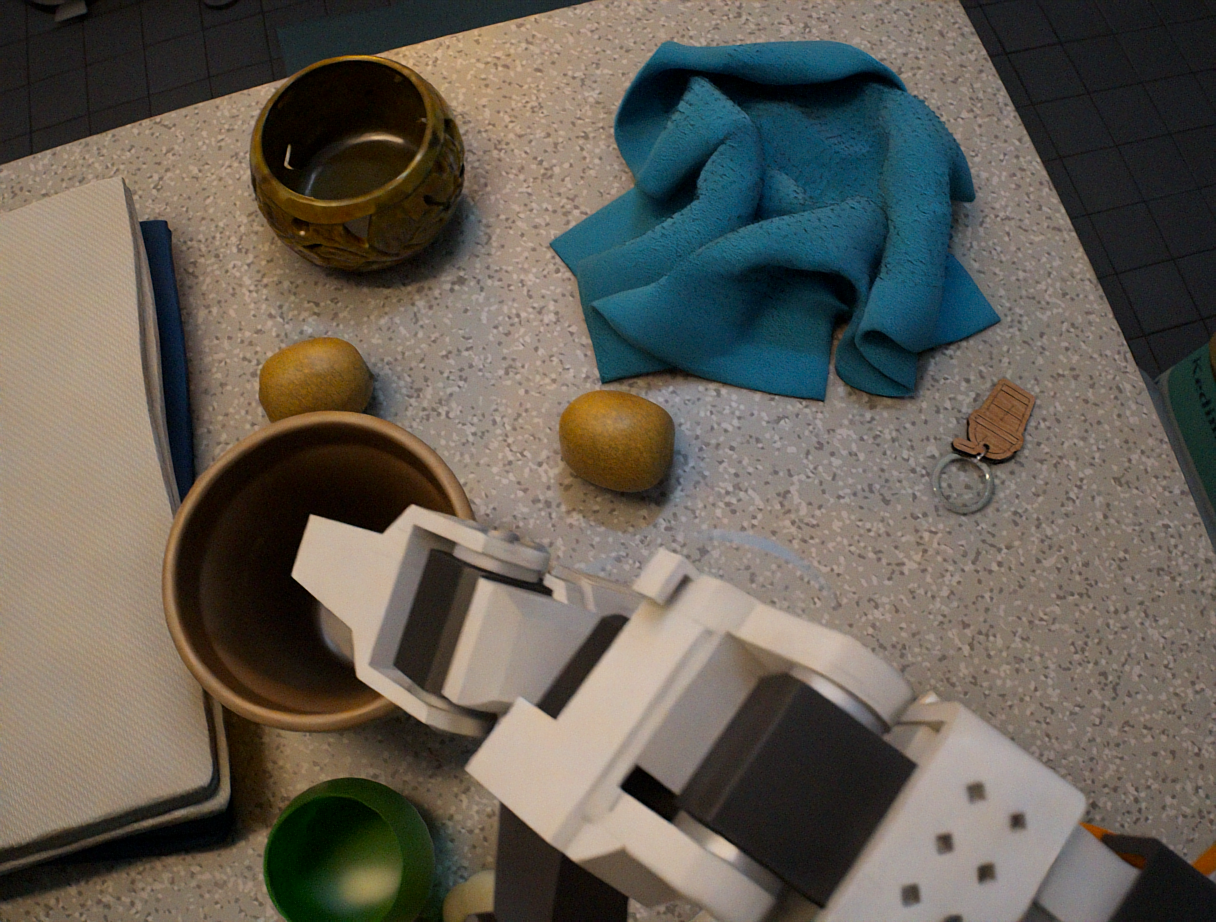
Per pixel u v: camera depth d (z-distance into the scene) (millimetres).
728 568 479
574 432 453
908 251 471
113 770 407
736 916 175
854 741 181
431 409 502
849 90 546
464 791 450
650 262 482
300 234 478
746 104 547
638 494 489
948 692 461
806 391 501
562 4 1661
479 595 232
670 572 214
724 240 470
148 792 406
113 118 1616
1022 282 521
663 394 503
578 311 516
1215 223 1548
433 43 566
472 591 235
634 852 186
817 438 497
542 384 505
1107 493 488
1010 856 174
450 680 232
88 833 404
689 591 216
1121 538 481
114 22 1676
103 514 439
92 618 425
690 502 488
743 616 208
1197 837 440
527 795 207
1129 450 494
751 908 176
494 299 519
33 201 540
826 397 503
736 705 211
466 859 442
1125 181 1569
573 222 531
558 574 272
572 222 531
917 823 174
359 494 439
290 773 452
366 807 448
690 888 175
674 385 505
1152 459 493
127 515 439
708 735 209
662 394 503
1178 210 1555
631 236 525
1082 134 1595
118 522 438
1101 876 182
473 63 561
